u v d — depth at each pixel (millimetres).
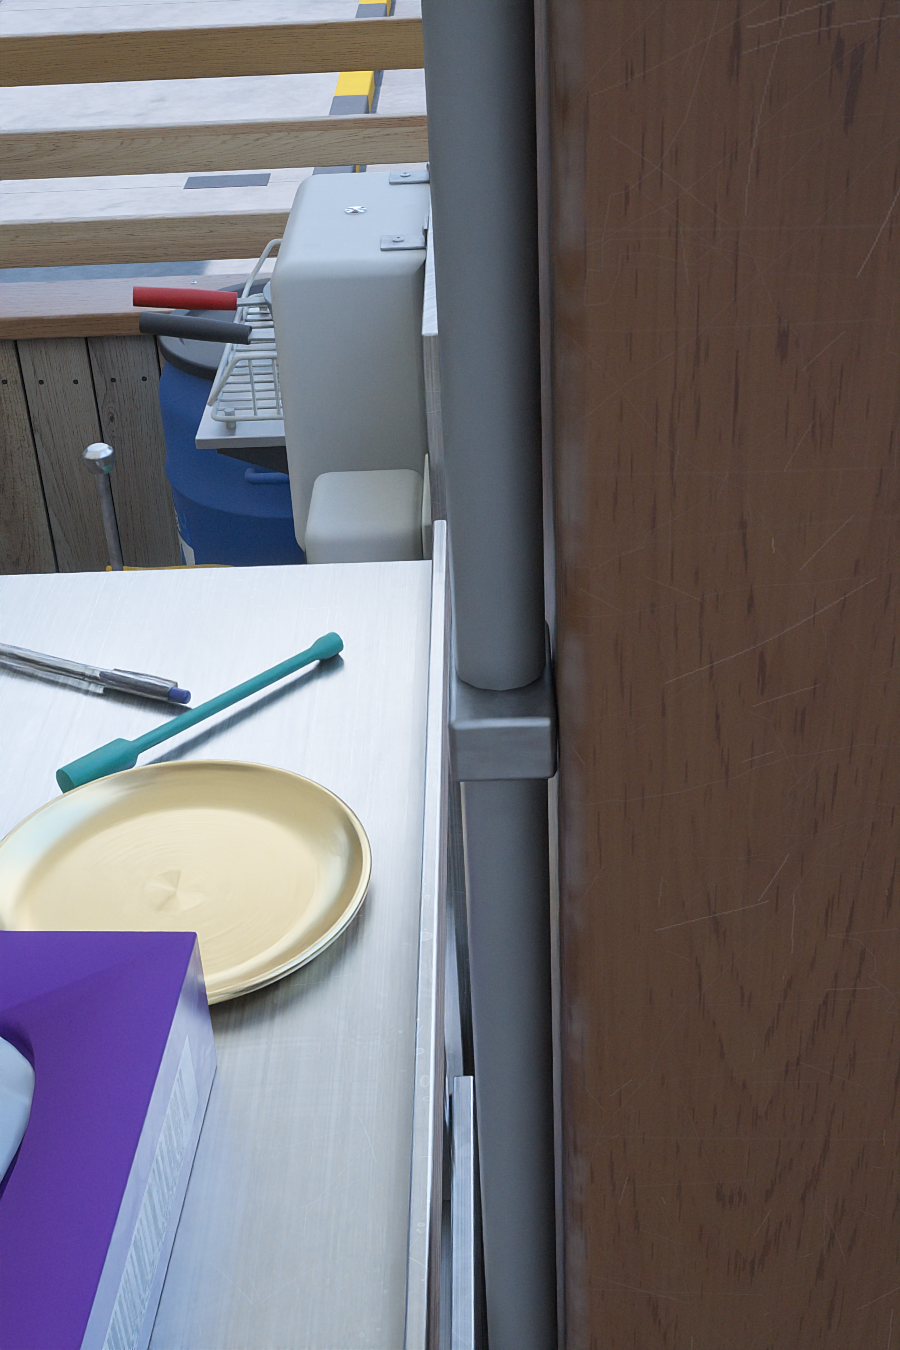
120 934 620
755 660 340
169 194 8099
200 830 779
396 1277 566
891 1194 420
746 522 324
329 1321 552
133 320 2444
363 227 1223
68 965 607
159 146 2362
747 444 316
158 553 2661
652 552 328
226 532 2178
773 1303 442
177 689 868
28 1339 475
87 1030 578
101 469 1725
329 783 807
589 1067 399
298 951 697
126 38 2287
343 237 1206
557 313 308
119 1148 533
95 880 751
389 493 1151
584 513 324
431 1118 592
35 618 955
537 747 361
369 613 943
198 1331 551
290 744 837
